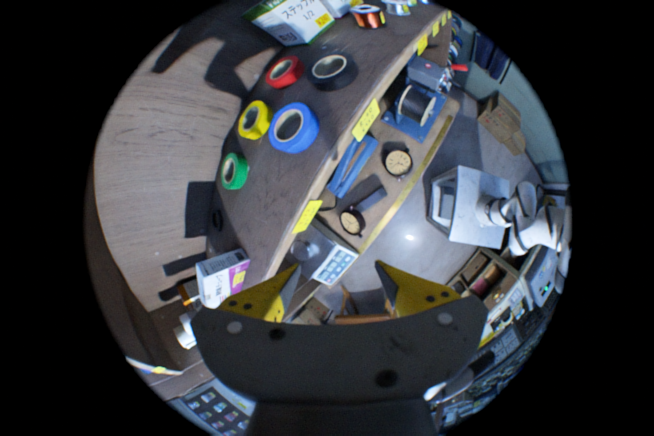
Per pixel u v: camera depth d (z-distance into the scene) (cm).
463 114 83.4
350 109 12.9
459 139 93.9
